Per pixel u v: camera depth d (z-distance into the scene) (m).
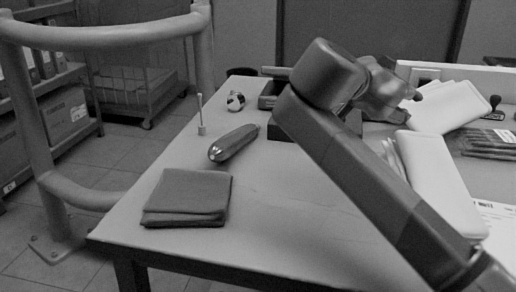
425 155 0.691
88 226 1.734
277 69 0.956
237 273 0.527
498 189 0.692
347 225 0.601
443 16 2.684
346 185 0.459
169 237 0.574
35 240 1.646
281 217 0.617
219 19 2.983
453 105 0.846
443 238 0.401
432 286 0.403
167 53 3.221
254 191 0.681
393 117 0.610
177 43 3.159
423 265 0.408
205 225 0.595
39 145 1.451
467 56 2.668
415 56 2.846
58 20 2.733
